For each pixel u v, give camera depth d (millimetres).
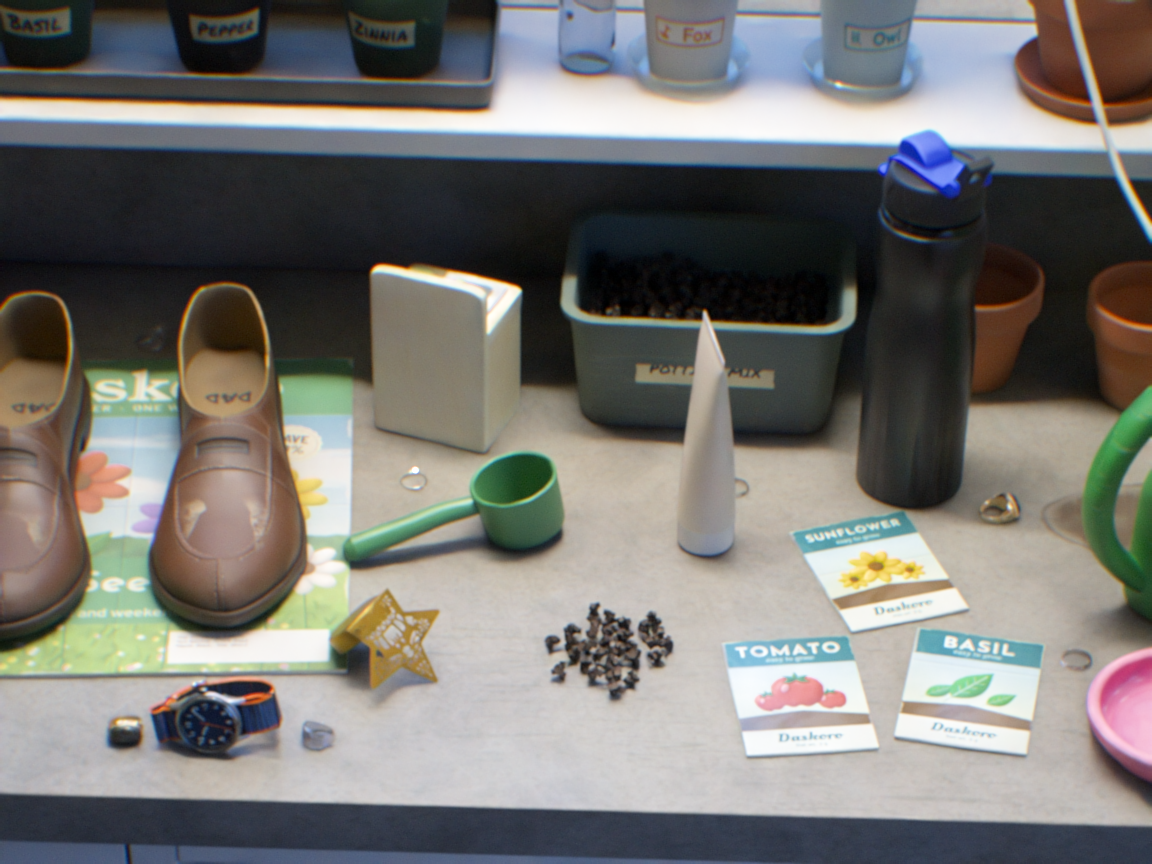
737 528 2280
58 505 2203
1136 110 2278
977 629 2203
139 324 2451
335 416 2362
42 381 2338
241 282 2497
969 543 2274
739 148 2262
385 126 2257
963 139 2261
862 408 2283
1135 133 2272
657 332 2303
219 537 2181
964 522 2292
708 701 2140
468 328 2273
